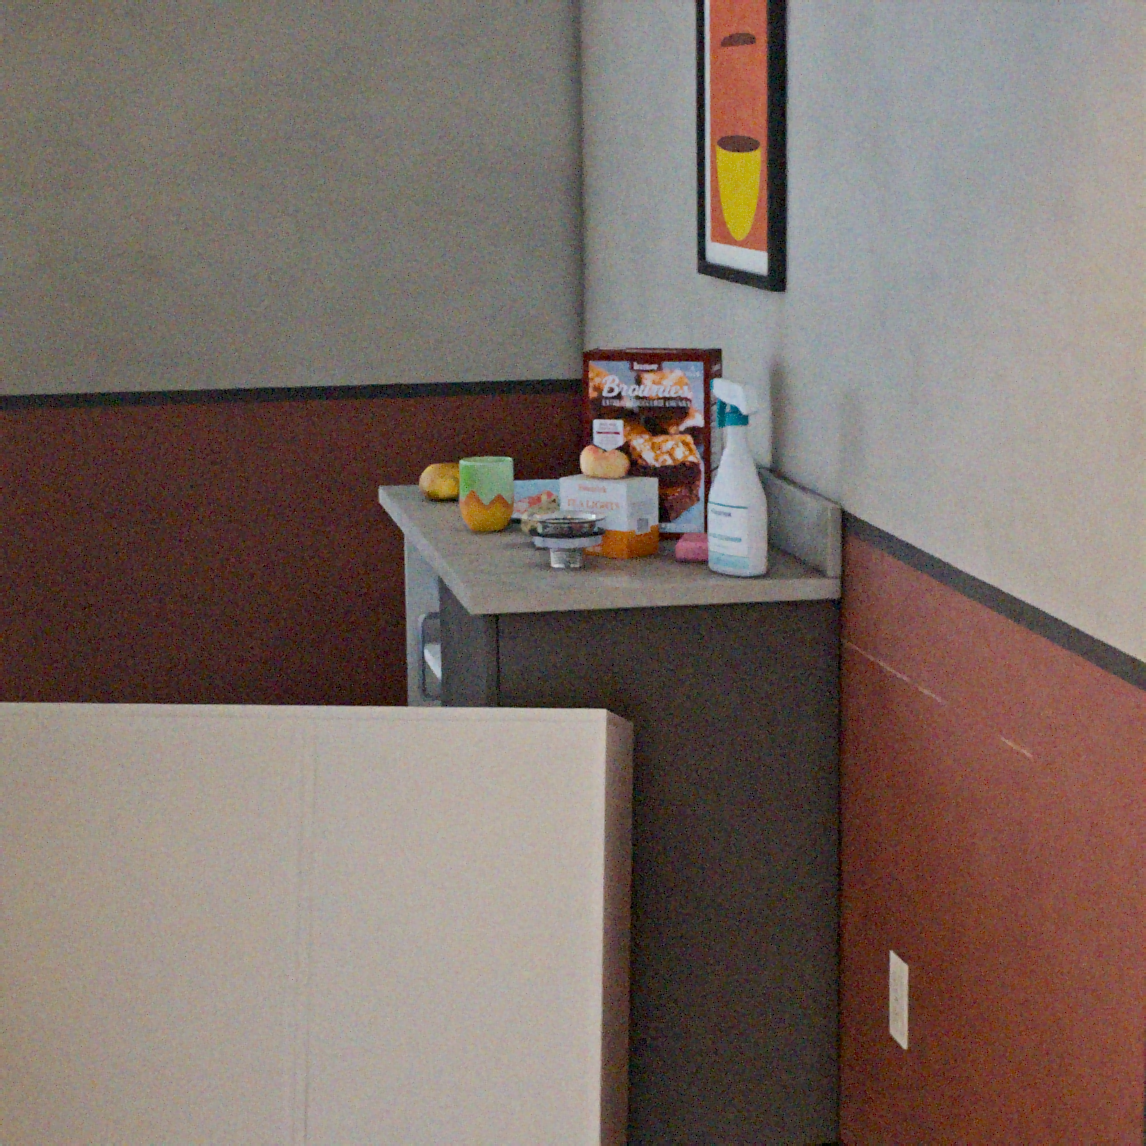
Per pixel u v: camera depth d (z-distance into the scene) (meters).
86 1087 3.526
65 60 5.565
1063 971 3.081
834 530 3.894
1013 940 3.245
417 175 5.721
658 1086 3.992
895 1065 3.751
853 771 3.898
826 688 3.941
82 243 5.627
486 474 4.347
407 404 5.792
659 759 3.915
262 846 3.529
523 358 5.818
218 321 5.698
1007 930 3.265
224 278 5.686
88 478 5.703
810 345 4.032
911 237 3.526
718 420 3.958
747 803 3.948
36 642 5.737
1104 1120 2.973
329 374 5.754
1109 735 2.912
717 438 4.285
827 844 3.978
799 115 4.040
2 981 3.552
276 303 5.712
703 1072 4.000
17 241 5.604
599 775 3.487
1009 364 3.176
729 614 3.899
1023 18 3.082
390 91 5.685
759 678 3.922
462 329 5.787
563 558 4.019
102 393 5.680
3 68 5.547
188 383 5.707
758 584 3.887
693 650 3.899
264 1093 3.499
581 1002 3.464
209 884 3.533
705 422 4.228
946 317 3.398
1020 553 3.165
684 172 4.810
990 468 3.257
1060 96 2.978
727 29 4.403
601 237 5.587
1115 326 2.848
